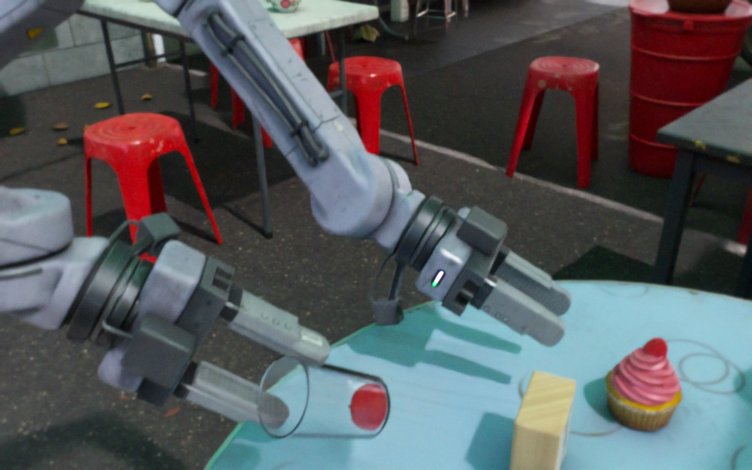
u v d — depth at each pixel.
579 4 6.309
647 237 2.426
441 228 0.596
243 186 2.862
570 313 0.758
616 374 0.605
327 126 0.602
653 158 2.833
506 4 6.364
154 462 1.545
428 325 0.743
